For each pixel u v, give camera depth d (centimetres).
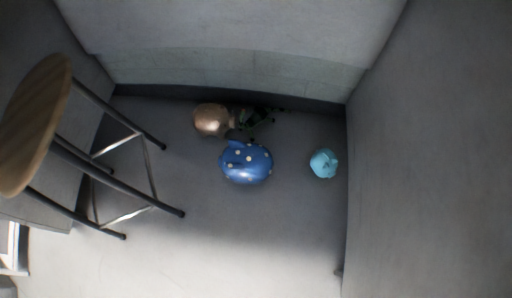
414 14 34.0
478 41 17.1
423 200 31.5
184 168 85.3
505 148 13.6
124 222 76.3
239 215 78.8
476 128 19.6
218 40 60.1
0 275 45.4
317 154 78.5
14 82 32.5
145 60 74.9
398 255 35.6
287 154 87.6
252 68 75.0
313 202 80.5
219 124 78.3
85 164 33.6
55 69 27.6
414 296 26.4
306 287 68.8
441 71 27.7
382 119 52.0
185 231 76.2
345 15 45.6
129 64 77.2
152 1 47.0
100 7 46.1
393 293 33.0
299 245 74.7
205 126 78.7
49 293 58.3
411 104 38.3
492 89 15.8
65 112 59.6
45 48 42.6
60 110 24.7
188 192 81.7
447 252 22.0
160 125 92.5
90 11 46.7
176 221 77.5
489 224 14.8
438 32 26.9
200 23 54.5
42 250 66.7
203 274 70.5
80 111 68.2
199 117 78.2
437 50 28.1
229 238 75.7
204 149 88.3
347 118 80.8
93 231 73.9
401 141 41.9
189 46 63.1
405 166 39.3
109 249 71.6
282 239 75.6
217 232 76.4
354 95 74.5
